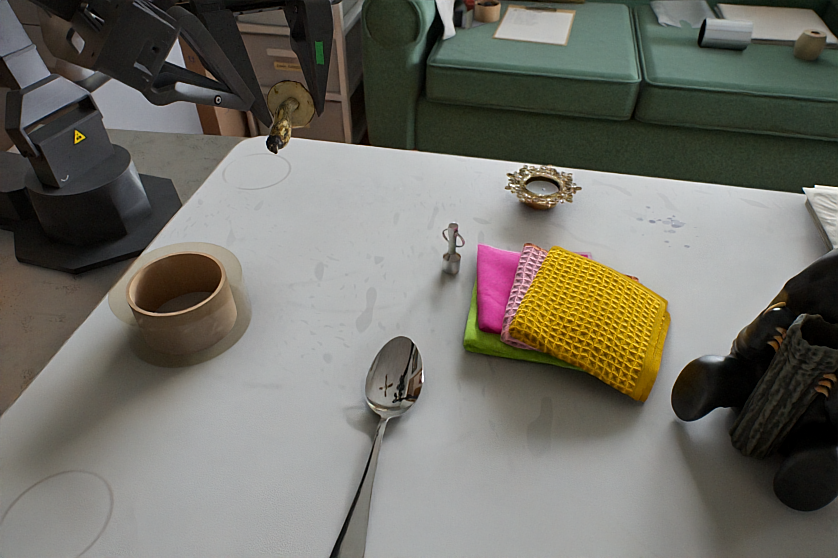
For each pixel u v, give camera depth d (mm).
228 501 415
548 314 502
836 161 1690
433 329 535
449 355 512
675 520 405
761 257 608
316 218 657
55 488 422
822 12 2049
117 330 534
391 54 1746
